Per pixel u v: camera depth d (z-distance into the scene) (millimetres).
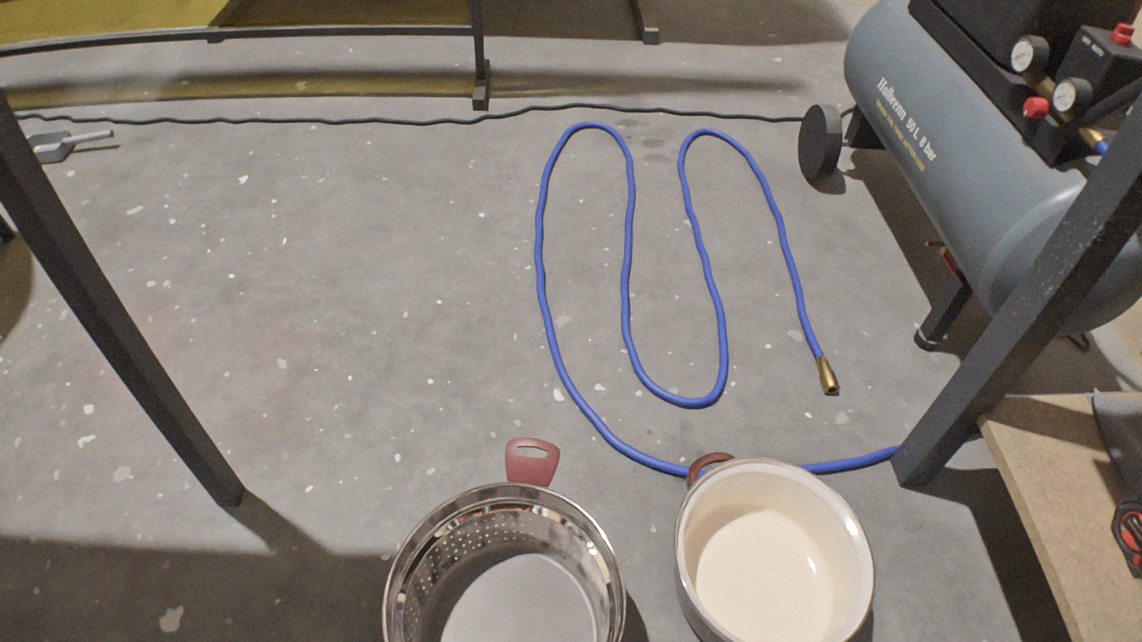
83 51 1624
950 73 945
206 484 744
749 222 1231
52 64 1575
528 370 963
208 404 890
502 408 915
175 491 798
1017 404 742
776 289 1110
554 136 1397
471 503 700
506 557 771
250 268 1078
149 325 981
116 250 1092
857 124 1257
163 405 624
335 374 939
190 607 702
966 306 1109
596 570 690
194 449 686
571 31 1760
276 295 1039
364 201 1213
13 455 808
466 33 1370
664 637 718
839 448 900
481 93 1446
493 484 690
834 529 742
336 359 958
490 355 979
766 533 807
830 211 1270
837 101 1581
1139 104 469
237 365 940
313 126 1380
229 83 1501
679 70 1637
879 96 1097
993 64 855
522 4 1873
